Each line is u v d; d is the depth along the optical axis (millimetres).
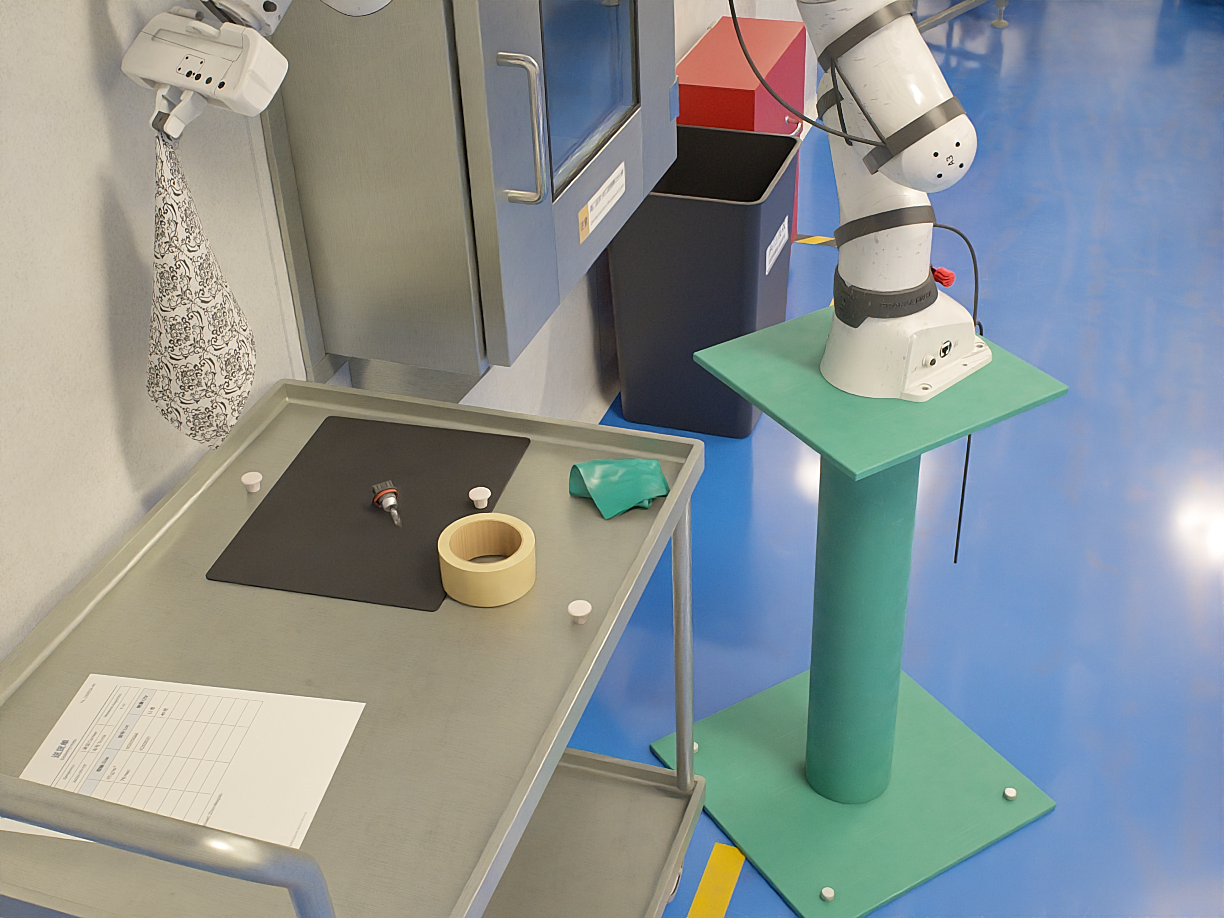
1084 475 2962
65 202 1524
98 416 1632
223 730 1434
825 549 2018
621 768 2131
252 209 1857
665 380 3091
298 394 1933
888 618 2052
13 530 1529
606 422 3195
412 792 1358
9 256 1459
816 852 2175
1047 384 1847
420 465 1799
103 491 1662
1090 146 4341
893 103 1602
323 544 1674
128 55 1526
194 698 1474
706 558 2788
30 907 1240
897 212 1727
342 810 1343
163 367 1579
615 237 2931
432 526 1695
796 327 1992
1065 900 2100
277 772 1385
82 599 1588
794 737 2372
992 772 2292
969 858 2170
